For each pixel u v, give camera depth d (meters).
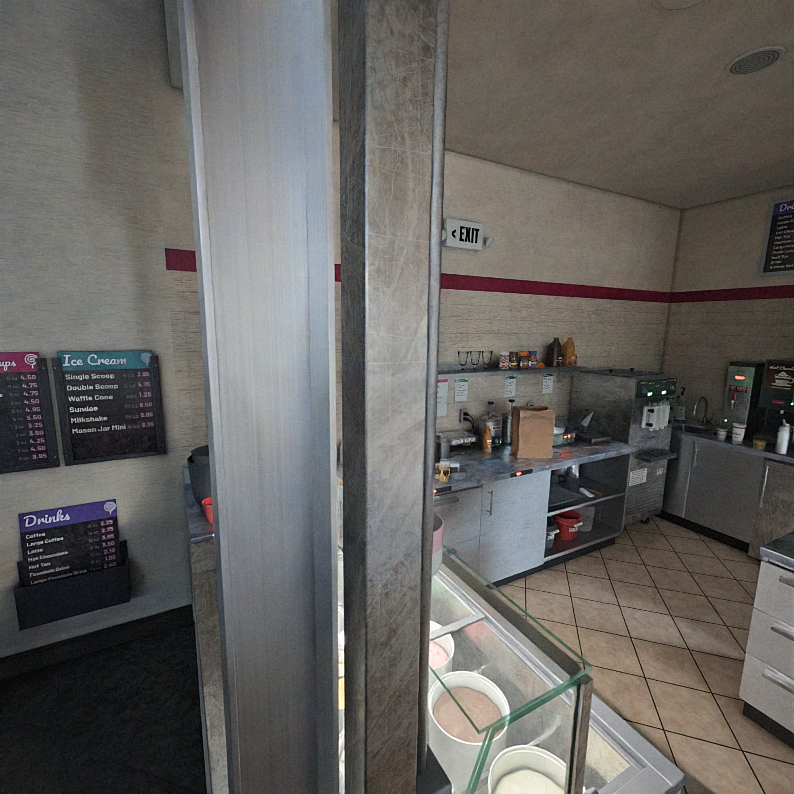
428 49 0.318
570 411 3.996
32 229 1.962
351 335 0.355
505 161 3.109
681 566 3.275
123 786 1.684
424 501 0.413
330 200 0.300
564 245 3.614
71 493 2.193
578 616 2.686
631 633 2.548
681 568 3.248
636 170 3.265
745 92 2.196
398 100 0.313
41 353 2.046
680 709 2.053
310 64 0.307
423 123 0.325
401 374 0.351
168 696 2.079
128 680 2.169
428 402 0.396
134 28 2.027
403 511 0.374
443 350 3.179
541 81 2.103
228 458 0.341
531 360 3.416
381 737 0.403
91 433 2.180
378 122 0.308
